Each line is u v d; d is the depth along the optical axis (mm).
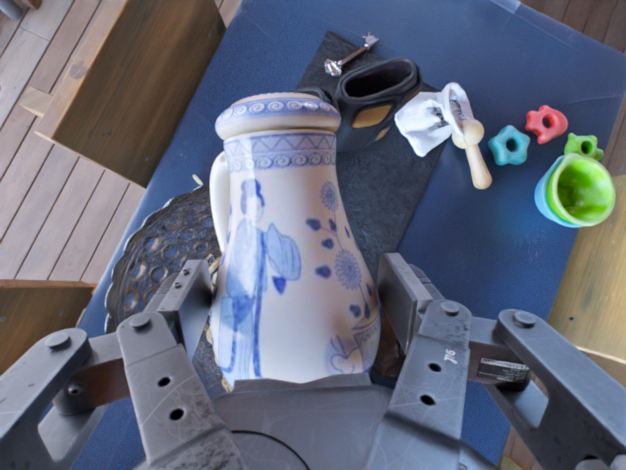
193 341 109
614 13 1523
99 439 487
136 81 507
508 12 601
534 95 595
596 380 69
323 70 559
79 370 80
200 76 646
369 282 131
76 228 1241
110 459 486
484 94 586
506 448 1317
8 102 1256
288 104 107
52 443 77
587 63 608
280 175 113
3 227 1219
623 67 613
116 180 1268
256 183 115
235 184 122
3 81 1261
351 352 116
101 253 1242
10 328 482
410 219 556
